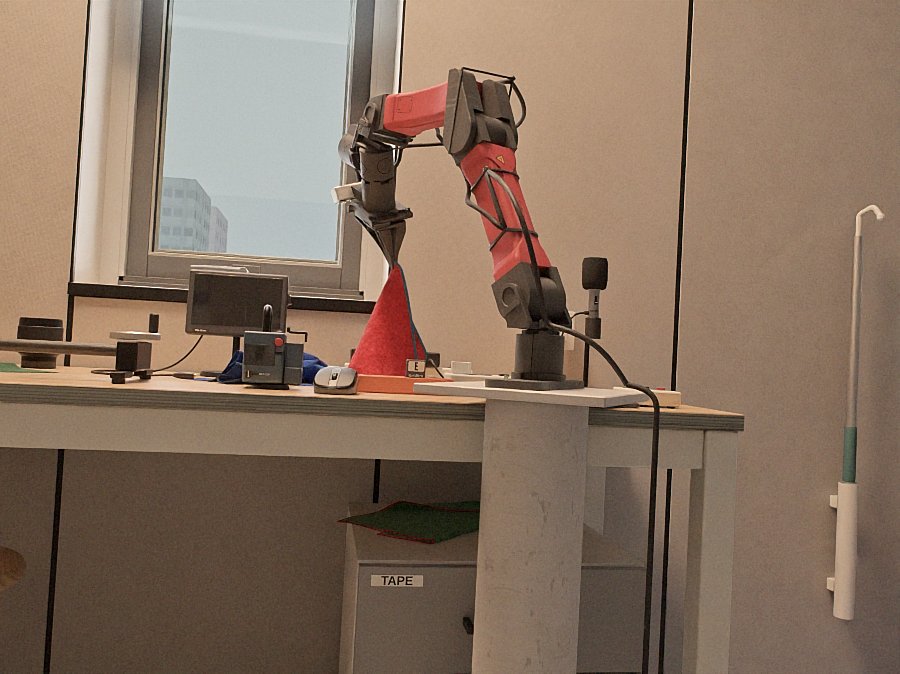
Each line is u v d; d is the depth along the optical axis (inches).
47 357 57.15
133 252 72.48
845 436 71.61
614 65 70.84
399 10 71.93
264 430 42.56
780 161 73.11
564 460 38.00
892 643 73.93
